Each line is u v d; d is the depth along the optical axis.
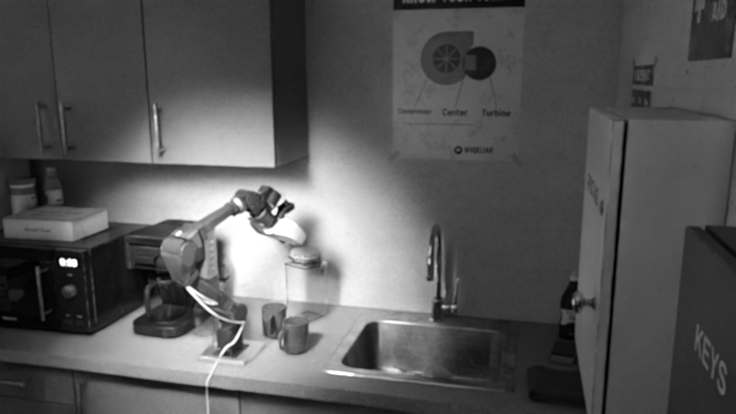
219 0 1.907
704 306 0.603
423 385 1.745
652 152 0.853
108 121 2.079
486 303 2.222
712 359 0.568
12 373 2.045
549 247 2.132
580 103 2.021
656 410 0.918
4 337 2.070
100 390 1.972
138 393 1.939
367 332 2.182
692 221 0.858
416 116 2.155
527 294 2.181
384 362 2.214
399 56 2.130
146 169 2.447
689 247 0.667
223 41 1.929
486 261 2.194
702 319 0.607
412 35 2.106
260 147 1.967
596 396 0.937
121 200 2.501
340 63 2.184
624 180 0.869
